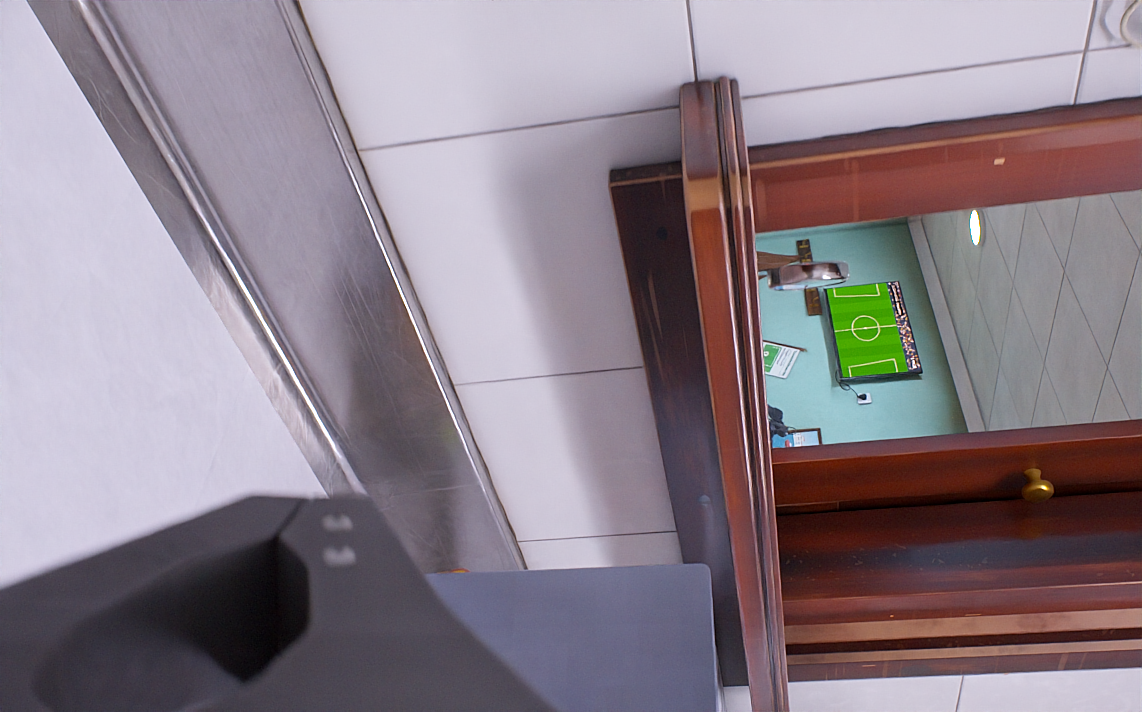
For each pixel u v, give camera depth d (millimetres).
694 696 543
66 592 110
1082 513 1018
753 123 559
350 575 119
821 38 520
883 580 944
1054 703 1048
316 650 98
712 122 510
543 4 514
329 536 133
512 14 518
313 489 722
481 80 547
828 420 6485
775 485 1054
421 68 543
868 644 965
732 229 488
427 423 736
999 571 928
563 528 856
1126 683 1009
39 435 450
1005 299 5406
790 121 557
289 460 689
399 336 671
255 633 132
